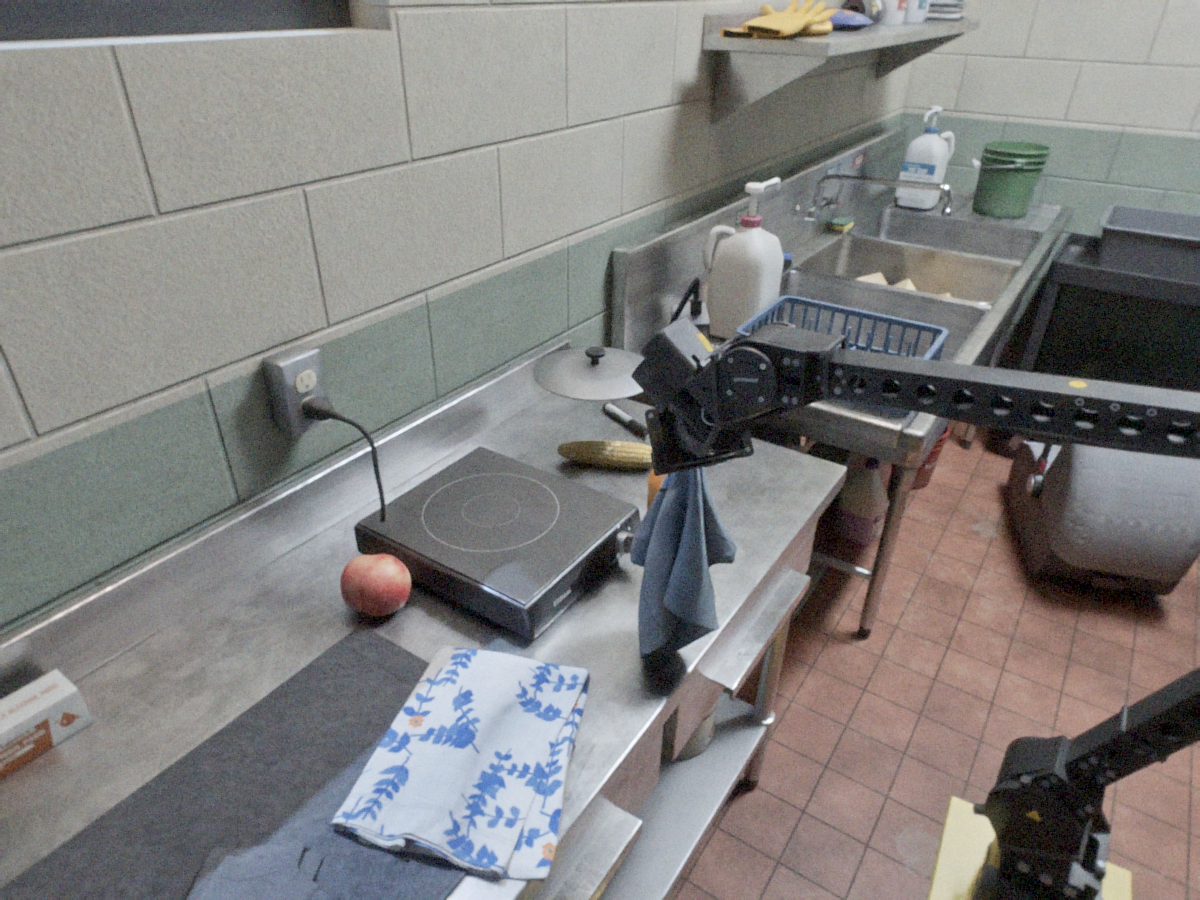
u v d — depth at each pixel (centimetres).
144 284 93.3
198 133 93.2
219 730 92.6
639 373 75.4
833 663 227.8
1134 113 292.9
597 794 86.9
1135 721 63.6
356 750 90.5
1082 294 327.3
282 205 105.1
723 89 191.2
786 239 252.9
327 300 115.9
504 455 134.7
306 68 102.1
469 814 82.2
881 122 313.7
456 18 120.0
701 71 185.3
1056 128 307.8
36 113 79.4
